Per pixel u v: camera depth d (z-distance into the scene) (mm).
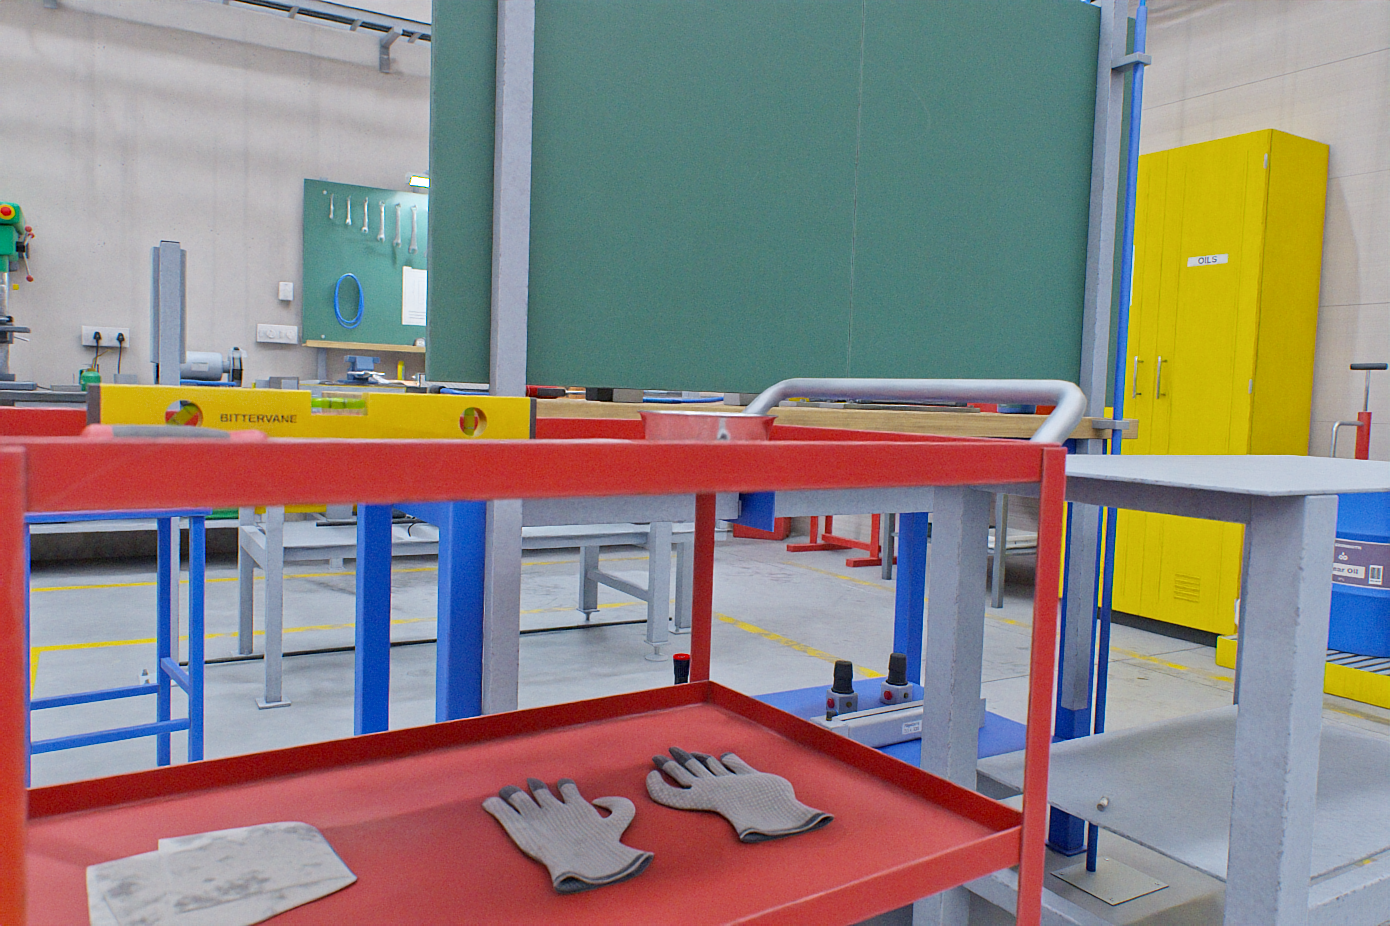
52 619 3645
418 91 5540
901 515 2416
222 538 5195
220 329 5123
